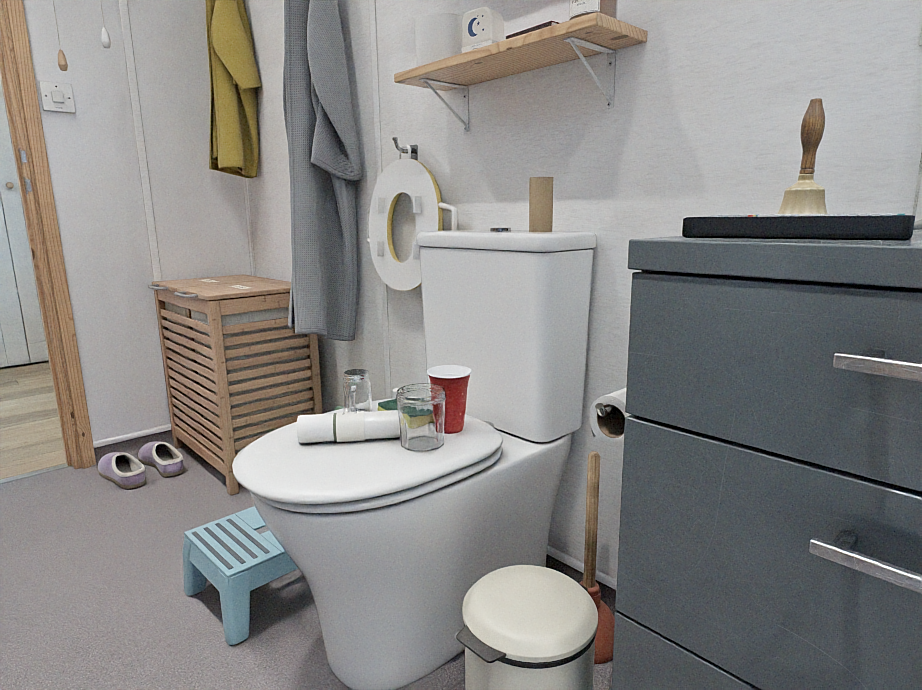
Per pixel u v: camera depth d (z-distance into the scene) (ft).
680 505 1.944
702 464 1.864
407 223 5.075
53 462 6.723
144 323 6.776
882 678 1.577
